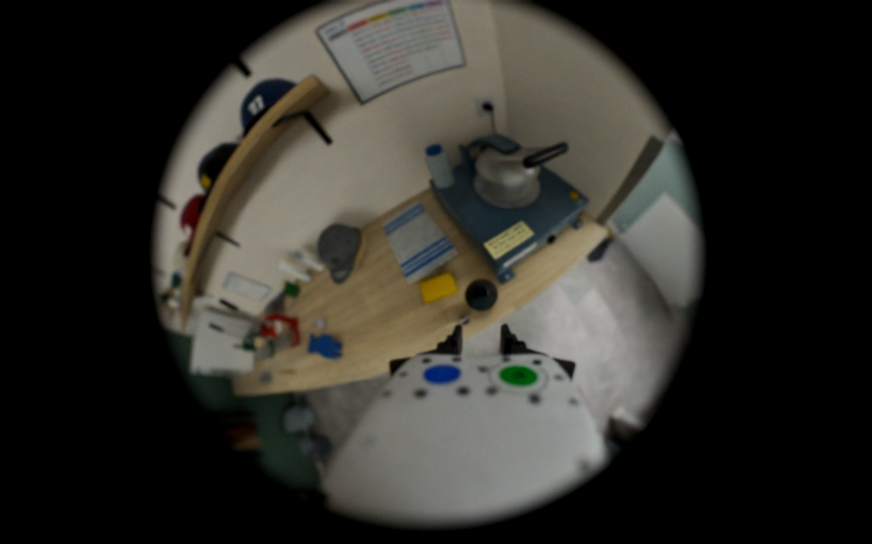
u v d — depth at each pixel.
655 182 0.421
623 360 0.581
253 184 0.340
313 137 0.354
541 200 0.392
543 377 0.053
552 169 0.501
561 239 0.418
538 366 0.063
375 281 0.579
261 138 0.151
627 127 0.145
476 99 0.430
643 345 0.527
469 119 0.503
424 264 0.538
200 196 0.183
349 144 0.432
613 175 0.262
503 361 0.077
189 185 0.168
